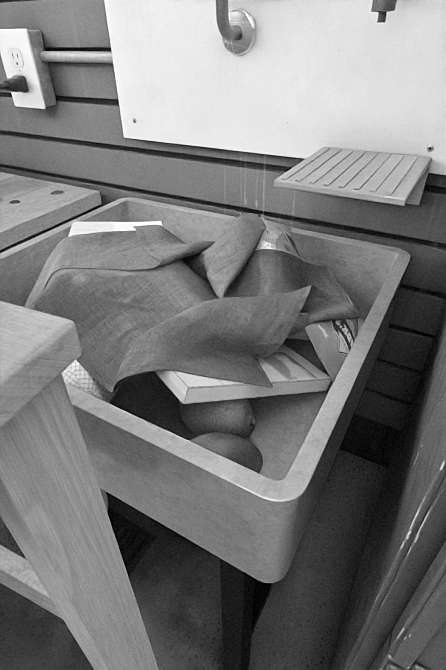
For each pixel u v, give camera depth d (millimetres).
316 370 529
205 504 341
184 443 322
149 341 440
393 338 703
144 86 671
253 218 568
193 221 727
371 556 464
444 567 196
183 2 575
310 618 659
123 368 428
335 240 614
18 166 955
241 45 561
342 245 612
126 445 357
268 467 449
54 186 852
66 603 271
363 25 488
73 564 261
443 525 208
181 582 705
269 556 336
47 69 763
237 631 480
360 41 498
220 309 471
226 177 702
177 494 357
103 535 288
